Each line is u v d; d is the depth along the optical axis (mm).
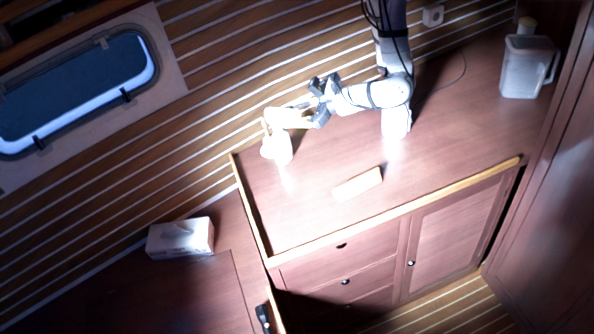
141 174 1222
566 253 1135
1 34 688
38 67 857
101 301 1242
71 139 1013
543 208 1191
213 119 1273
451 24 1592
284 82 1357
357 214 1152
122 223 1282
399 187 1198
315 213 1178
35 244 1113
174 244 1284
